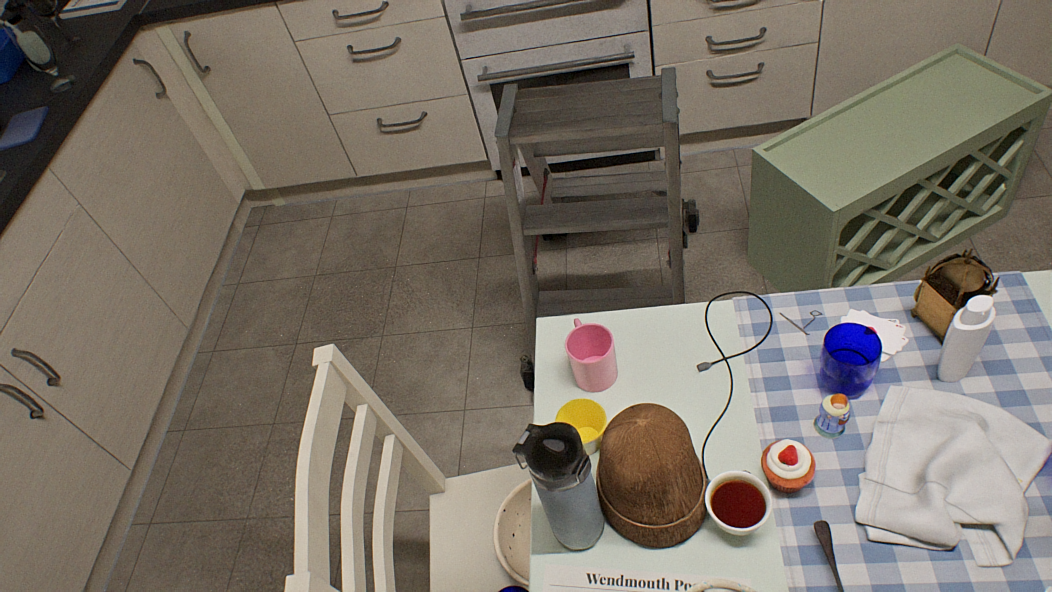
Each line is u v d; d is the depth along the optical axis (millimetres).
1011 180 2170
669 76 1802
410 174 2880
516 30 2317
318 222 2926
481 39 2346
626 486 1012
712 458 1179
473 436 2164
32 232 1876
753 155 2051
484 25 2309
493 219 2738
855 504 1089
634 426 996
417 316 2506
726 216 2520
